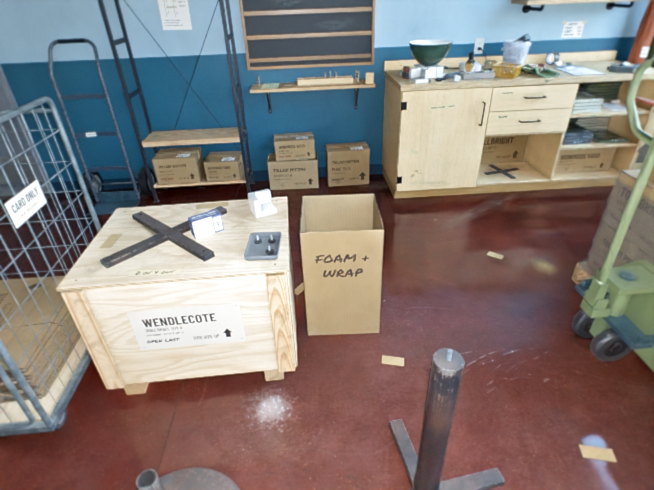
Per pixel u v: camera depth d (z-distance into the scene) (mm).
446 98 2840
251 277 1503
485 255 2585
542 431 1562
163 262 1559
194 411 1684
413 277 2412
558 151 3132
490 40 3239
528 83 2825
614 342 1776
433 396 1054
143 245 1622
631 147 3211
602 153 3294
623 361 1836
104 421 1657
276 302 1553
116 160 3523
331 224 2106
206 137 3183
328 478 1437
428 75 2796
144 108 3260
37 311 1750
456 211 3097
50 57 2845
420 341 1977
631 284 1657
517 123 2972
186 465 1492
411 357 1893
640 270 1735
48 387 1586
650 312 1743
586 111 3043
